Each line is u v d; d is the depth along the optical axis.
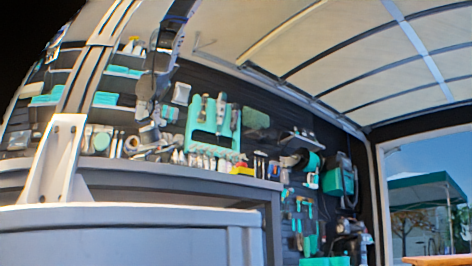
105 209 0.150
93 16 0.702
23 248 0.096
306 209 3.235
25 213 0.095
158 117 0.580
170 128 1.888
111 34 0.211
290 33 1.644
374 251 3.999
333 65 2.115
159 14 1.163
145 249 0.178
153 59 0.412
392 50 1.864
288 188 2.967
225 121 2.262
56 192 0.202
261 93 2.692
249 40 1.851
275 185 0.908
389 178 7.030
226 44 1.840
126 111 1.358
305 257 3.266
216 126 2.187
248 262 0.258
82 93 0.206
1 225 0.075
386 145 3.840
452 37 1.560
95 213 0.144
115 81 1.259
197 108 2.007
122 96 1.284
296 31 1.625
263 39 1.664
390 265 3.984
